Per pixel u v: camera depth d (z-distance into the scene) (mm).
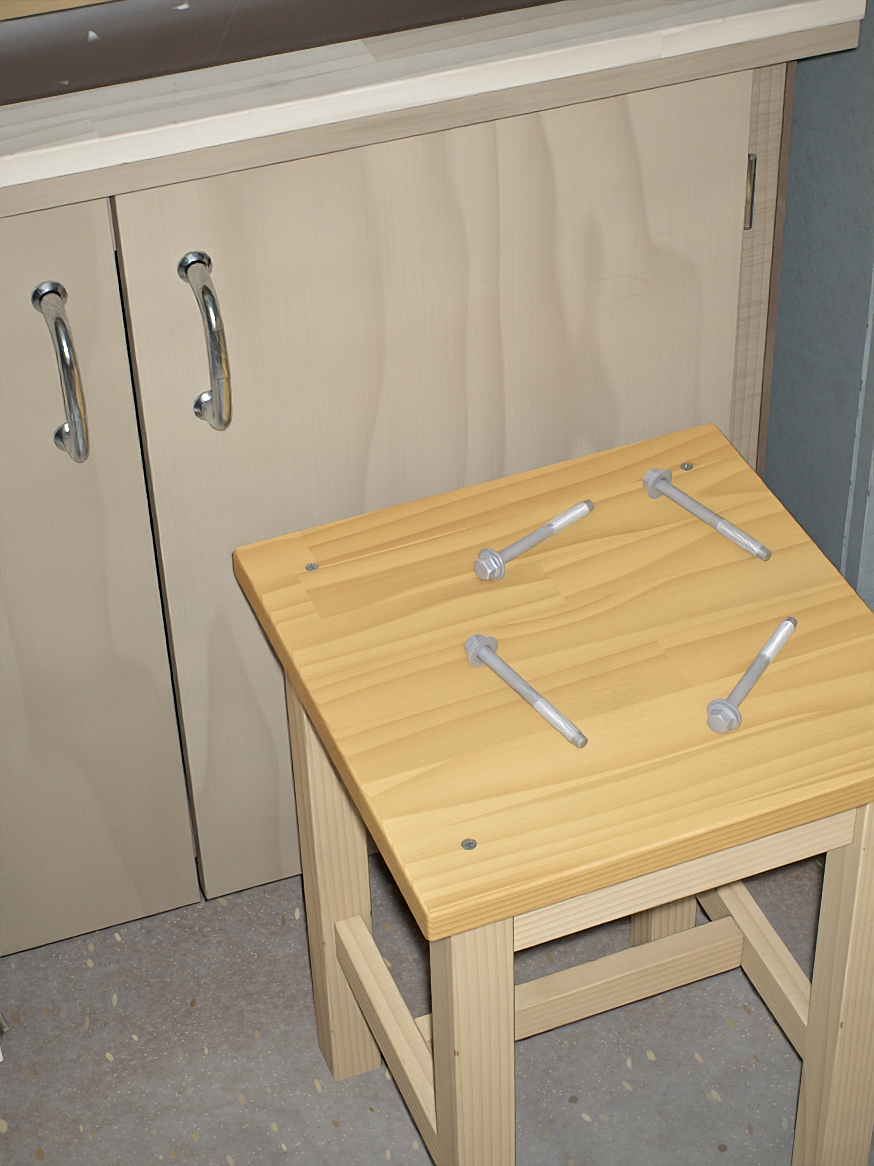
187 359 1372
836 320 1622
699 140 1402
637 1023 1687
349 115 1274
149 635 1489
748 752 1253
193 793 1587
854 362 1611
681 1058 1662
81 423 1319
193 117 1247
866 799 1245
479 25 1320
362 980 1510
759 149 1447
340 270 1371
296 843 1650
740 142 1413
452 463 1488
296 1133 1621
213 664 1522
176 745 1554
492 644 1306
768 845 1284
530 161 1370
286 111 1259
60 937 1626
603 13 1327
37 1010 1710
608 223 1416
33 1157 1611
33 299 1310
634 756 1252
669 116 1384
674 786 1234
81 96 1268
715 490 1428
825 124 1567
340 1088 1649
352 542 1398
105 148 1236
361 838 1511
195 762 1569
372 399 1436
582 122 1366
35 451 1375
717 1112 1625
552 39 1304
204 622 1498
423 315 1411
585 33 1309
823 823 1290
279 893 1792
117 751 1540
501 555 1365
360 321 1398
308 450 1443
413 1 1302
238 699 1548
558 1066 1659
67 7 1248
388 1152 1606
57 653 1473
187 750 1561
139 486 1416
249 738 1573
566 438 1508
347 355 1410
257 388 1402
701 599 1350
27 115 1253
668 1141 1607
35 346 1332
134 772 1556
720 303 1484
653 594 1354
